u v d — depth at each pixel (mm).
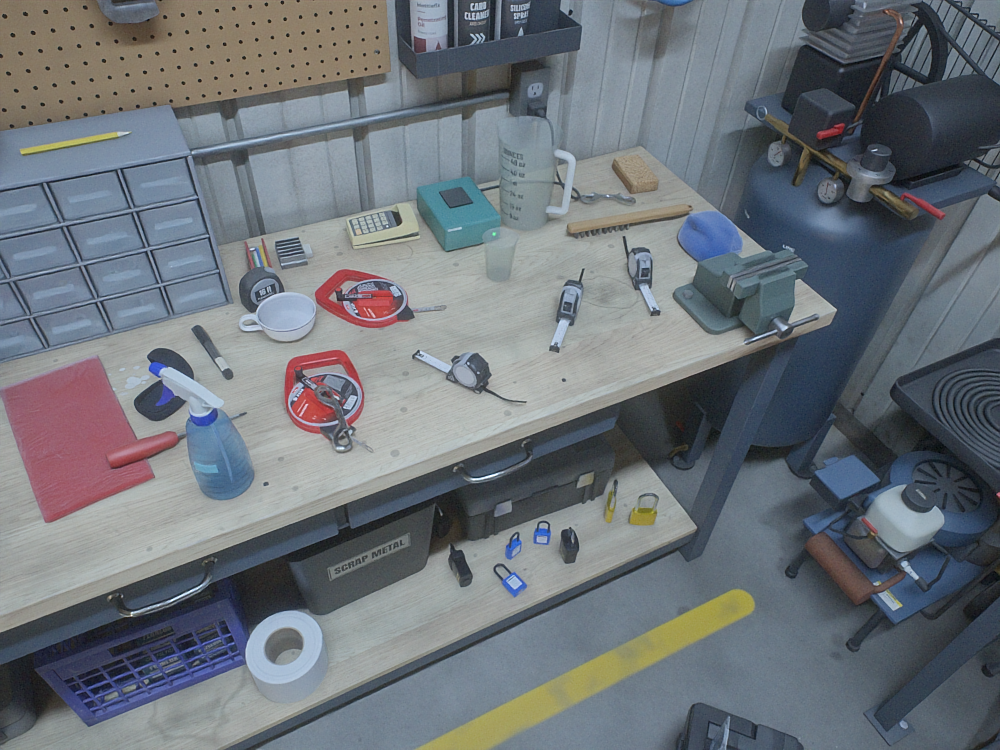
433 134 1528
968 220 1814
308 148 1425
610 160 1750
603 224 1525
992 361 1738
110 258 1194
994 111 1437
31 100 1148
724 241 1472
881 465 2286
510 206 1508
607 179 1693
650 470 2057
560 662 1842
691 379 2148
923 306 1991
